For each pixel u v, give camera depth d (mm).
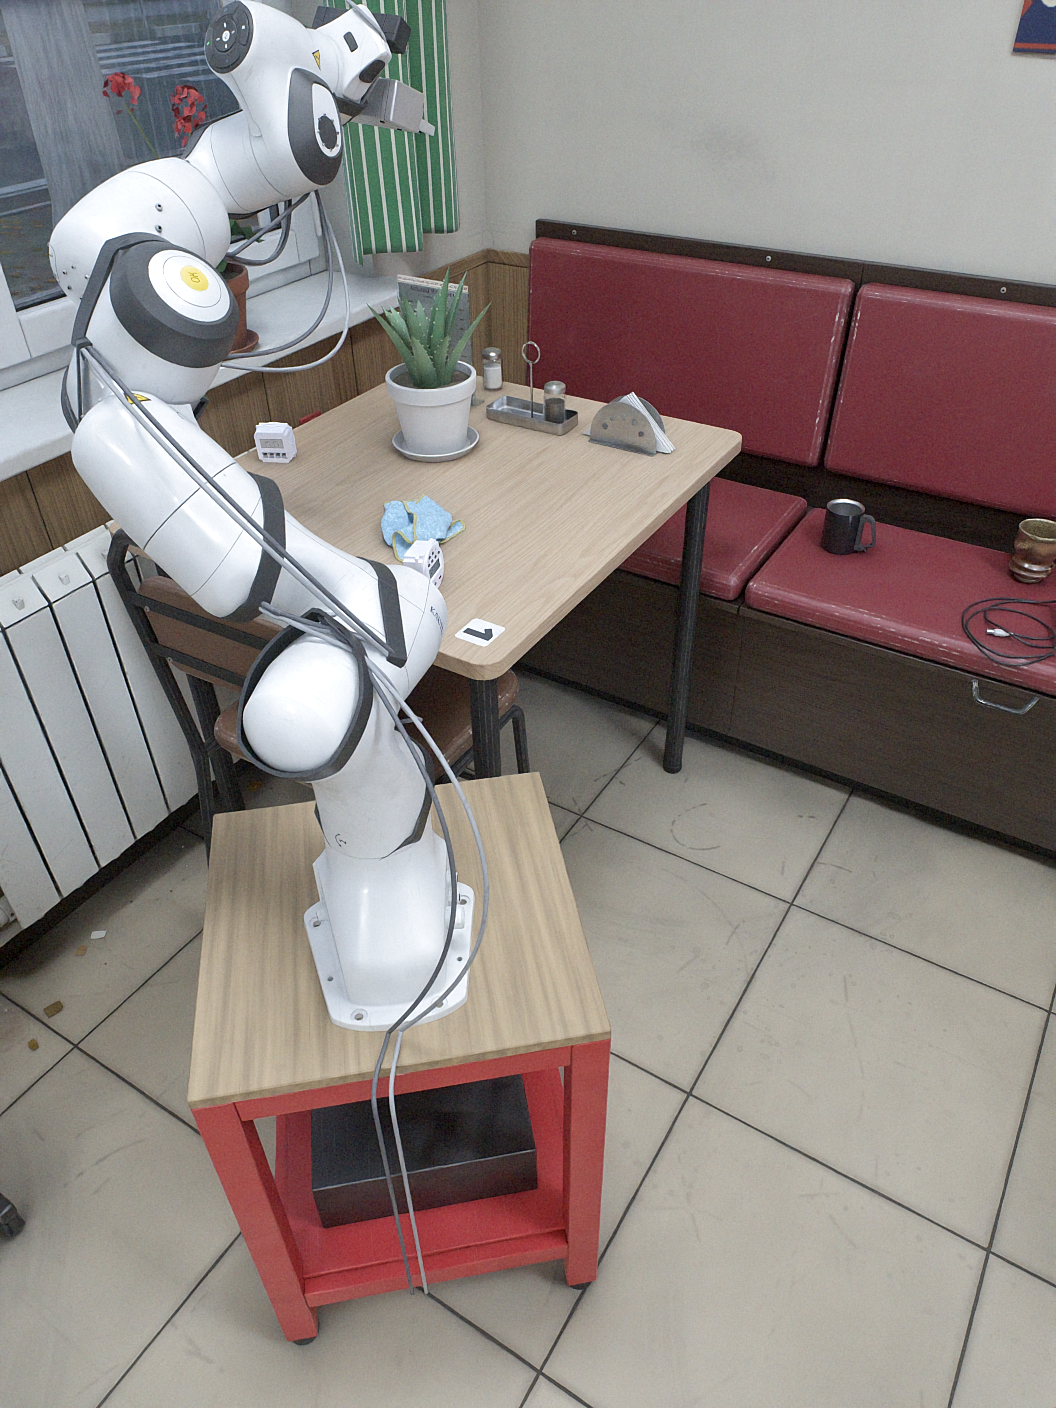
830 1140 1515
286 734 804
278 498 860
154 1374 1287
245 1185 1048
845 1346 1298
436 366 1583
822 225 1929
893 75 1740
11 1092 1601
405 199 1835
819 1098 1569
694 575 1860
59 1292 1366
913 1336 1306
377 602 892
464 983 1028
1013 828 1908
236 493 832
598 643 2225
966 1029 1660
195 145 1118
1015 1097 1564
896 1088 1580
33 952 1818
